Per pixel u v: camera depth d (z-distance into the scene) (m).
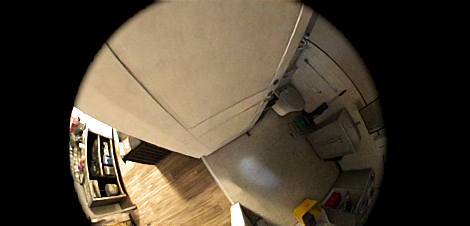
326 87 1.098
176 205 1.463
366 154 0.785
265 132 1.755
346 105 0.919
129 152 0.936
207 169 1.612
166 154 1.564
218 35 0.227
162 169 1.610
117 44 0.083
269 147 1.689
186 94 0.391
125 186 1.507
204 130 0.793
